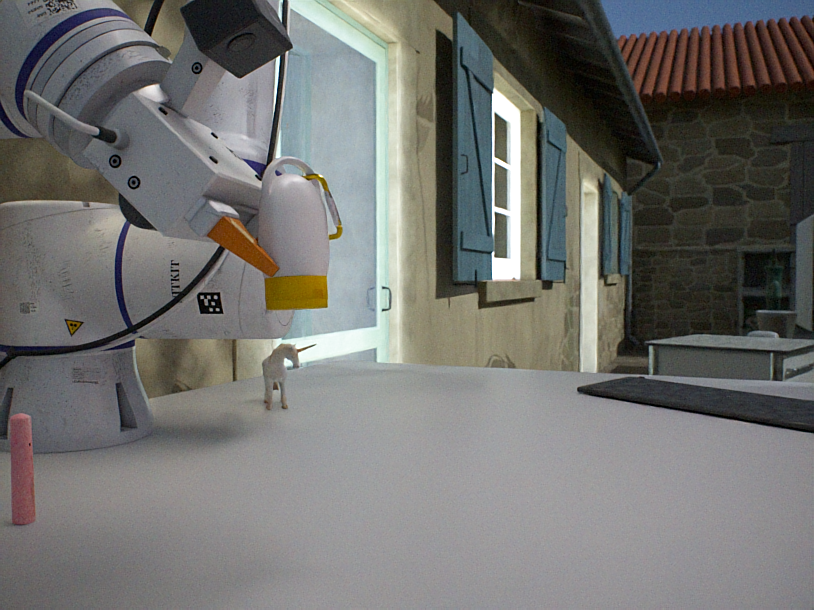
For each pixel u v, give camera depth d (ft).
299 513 1.977
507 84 15.024
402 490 2.195
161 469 2.430
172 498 2.107
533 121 17.239
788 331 17.125
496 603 1.422
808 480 2.265
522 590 1.481
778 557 1.638
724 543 1.733
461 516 1.952
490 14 13.839
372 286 9.904
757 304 33.284
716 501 2.064
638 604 1.411
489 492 2.172
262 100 2.920
